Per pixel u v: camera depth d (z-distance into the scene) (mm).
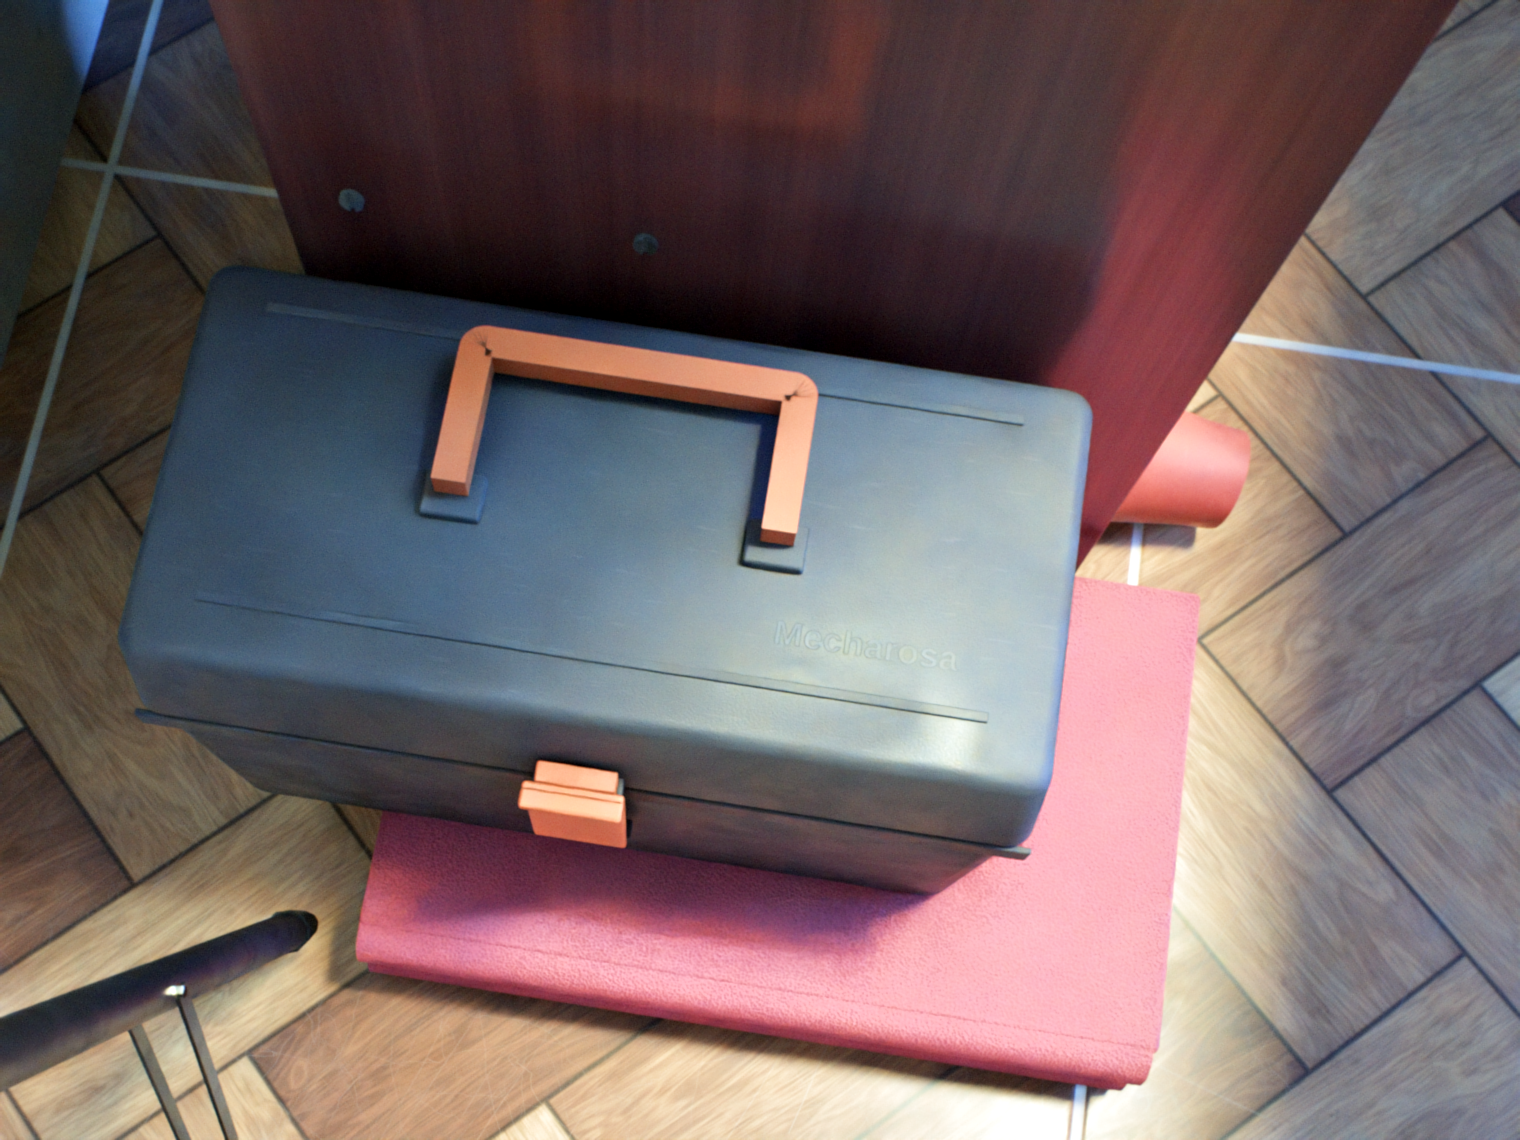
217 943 576
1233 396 812
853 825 565
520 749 546
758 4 438
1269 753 768
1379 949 747
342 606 526
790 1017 681
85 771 756
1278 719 772
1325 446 806
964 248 529
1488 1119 729
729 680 521
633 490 537
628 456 540
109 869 746
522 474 538
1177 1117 727
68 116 832
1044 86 451
